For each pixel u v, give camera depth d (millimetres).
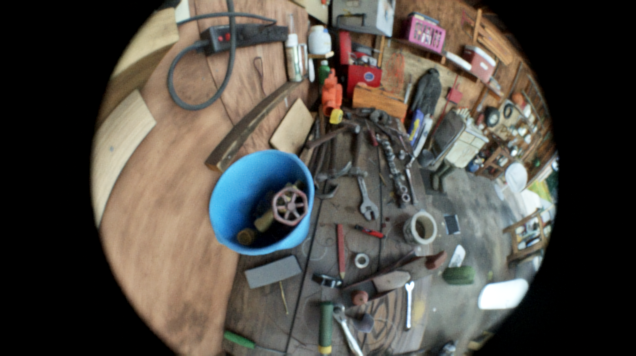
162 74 57
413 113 1484
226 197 224
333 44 1168
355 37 1065
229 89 195
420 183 439
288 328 181
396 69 1197
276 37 225
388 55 1087
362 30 749
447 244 1003
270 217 197
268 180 311
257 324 175
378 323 183
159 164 93
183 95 106
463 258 844
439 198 1370
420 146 1623
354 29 751
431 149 1915
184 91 105
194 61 96
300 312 214
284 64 361
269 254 307
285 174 294
